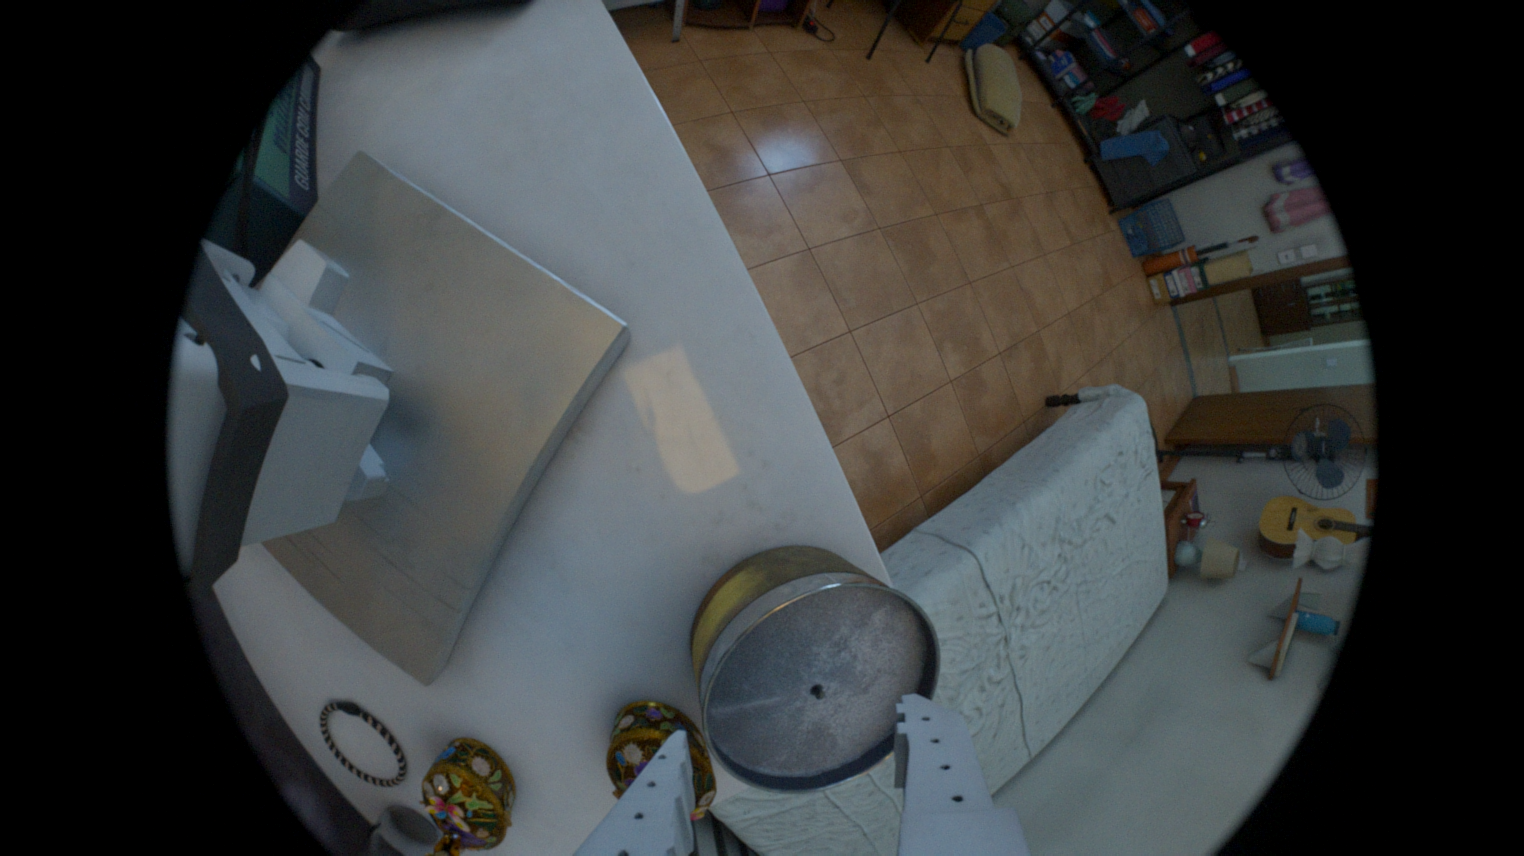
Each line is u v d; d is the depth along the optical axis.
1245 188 1.153
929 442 1.383
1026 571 0.884
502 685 0.136
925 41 1.392
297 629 0.104
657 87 1.107
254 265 0.086
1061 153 1.715
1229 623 0.883
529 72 0.134
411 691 0.122
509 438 0.125
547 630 0.143
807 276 1.258
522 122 0.135
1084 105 1.554
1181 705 0.789
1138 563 1.080
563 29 0.136
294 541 0.095
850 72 1.320
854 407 1.301
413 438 0.114
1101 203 1.812
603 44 0.143
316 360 0.087
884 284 1.336
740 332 0.165
